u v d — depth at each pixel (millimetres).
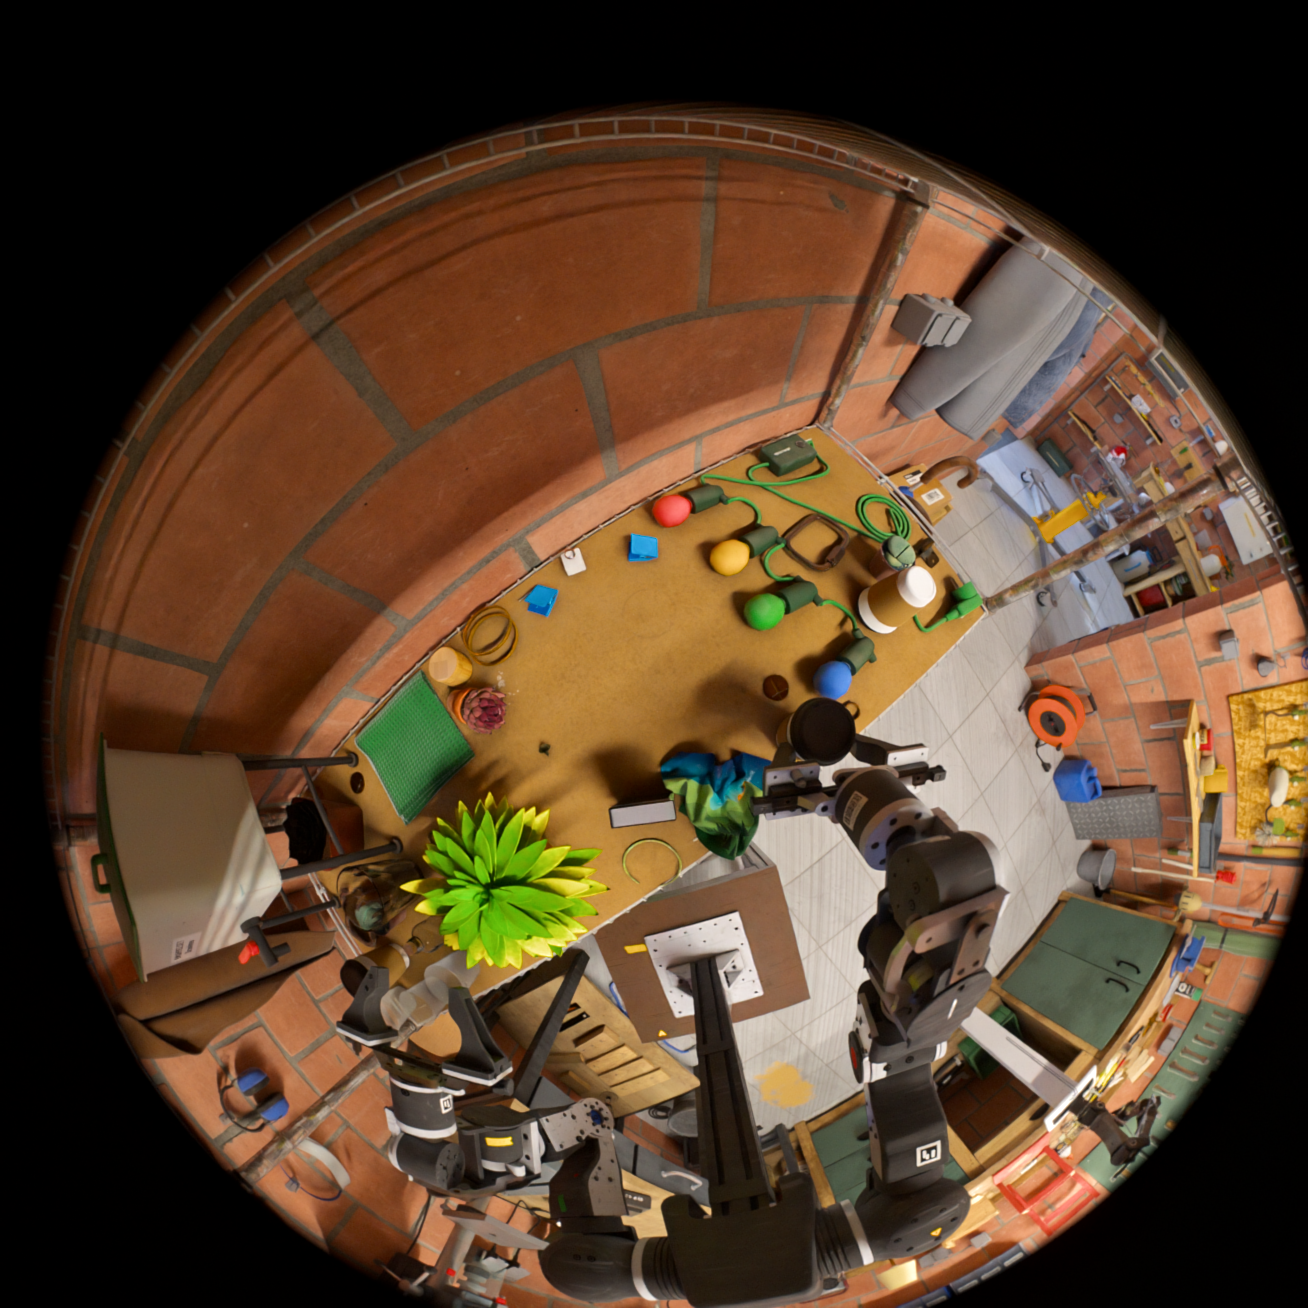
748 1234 111
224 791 187
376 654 387
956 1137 578
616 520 460
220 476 81
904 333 291
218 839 158
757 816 406
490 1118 204
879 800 225
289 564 196
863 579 458
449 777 424
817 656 447
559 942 330
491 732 410
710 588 453
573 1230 124
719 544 421
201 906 111
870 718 442
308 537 194
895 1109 184
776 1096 1166
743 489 467
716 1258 84
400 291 75
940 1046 203
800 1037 1203
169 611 99
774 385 375
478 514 329
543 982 1124
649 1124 1142
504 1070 199
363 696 428
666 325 224
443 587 386
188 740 181
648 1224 387
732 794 424
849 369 357
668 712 439
